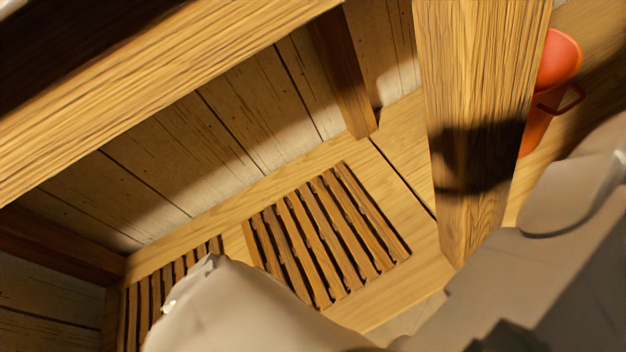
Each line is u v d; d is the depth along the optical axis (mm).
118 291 863
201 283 82
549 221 62
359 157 835
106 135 170
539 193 71
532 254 58
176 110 703
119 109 163
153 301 774
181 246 877
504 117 276
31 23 126
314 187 804
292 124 852
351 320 602
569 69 553
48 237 729
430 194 698
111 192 784
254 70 709
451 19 207
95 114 160
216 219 890
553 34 573
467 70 222
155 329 74
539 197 70
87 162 707
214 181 884
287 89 774
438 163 374
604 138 74
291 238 738
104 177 748
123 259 919
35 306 761
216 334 54
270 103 783
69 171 705
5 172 162
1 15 93
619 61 721
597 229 53
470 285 62
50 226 749
